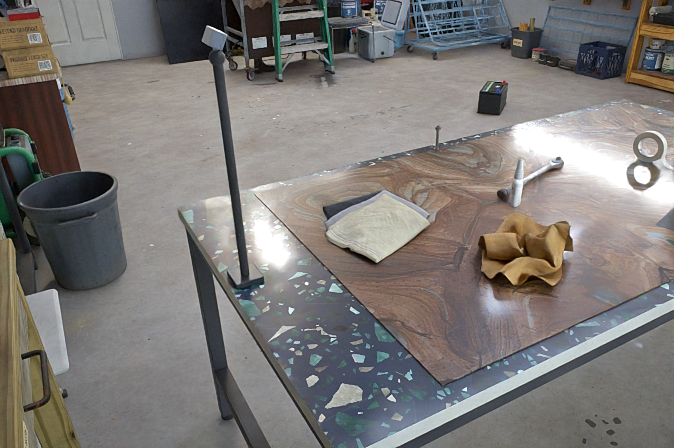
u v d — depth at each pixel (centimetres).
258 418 179.5
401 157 169.8
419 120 437.6
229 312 228.8
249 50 548.9
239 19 585.3
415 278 112.3
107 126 447.6
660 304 103.0
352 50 660.5
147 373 199.0
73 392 191.9
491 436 170.6
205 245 126.8
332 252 122.0
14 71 284.3
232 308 231.1
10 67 282.7
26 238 254.1
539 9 617.3
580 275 111.5
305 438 172.0
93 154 393.2
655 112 199.5
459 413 85.1
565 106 457.9
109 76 597.7
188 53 644.9
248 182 342.8
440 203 141.3
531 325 98.4
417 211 132.9
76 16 628.1
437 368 89.8
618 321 99.1
